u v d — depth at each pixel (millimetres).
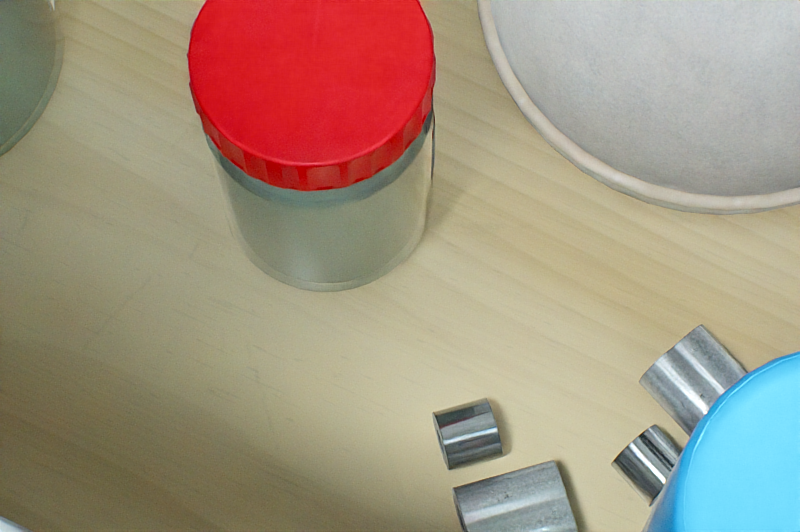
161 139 572
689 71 572
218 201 566
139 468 539
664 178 539
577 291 555
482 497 519
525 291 555
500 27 529
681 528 337
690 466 340
